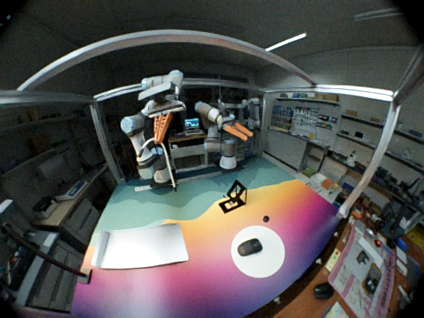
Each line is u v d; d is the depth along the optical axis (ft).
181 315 0.383
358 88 0.493
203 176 2.350
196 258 0.943
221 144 2.390
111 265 0.663
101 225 1.121
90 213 2.176
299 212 1.319
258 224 1.297
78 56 0.271
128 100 7.634
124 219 1.330
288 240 0.978
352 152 3.115
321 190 2.076
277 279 0.607
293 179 2.110
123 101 7.480
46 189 1.328
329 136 4.849
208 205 1.701
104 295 0.338
